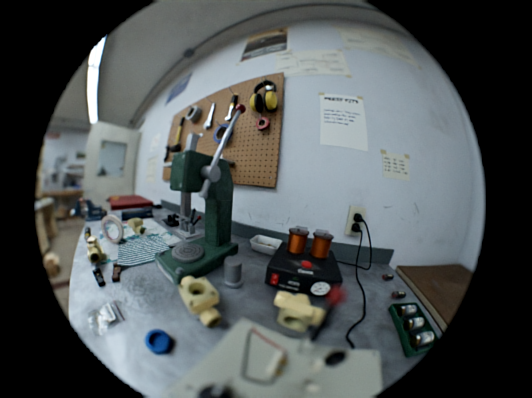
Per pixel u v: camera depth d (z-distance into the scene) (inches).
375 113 12.61
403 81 7.28
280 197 20.90
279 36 16.68
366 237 15.22
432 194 8.70
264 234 21.63
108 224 14.16
